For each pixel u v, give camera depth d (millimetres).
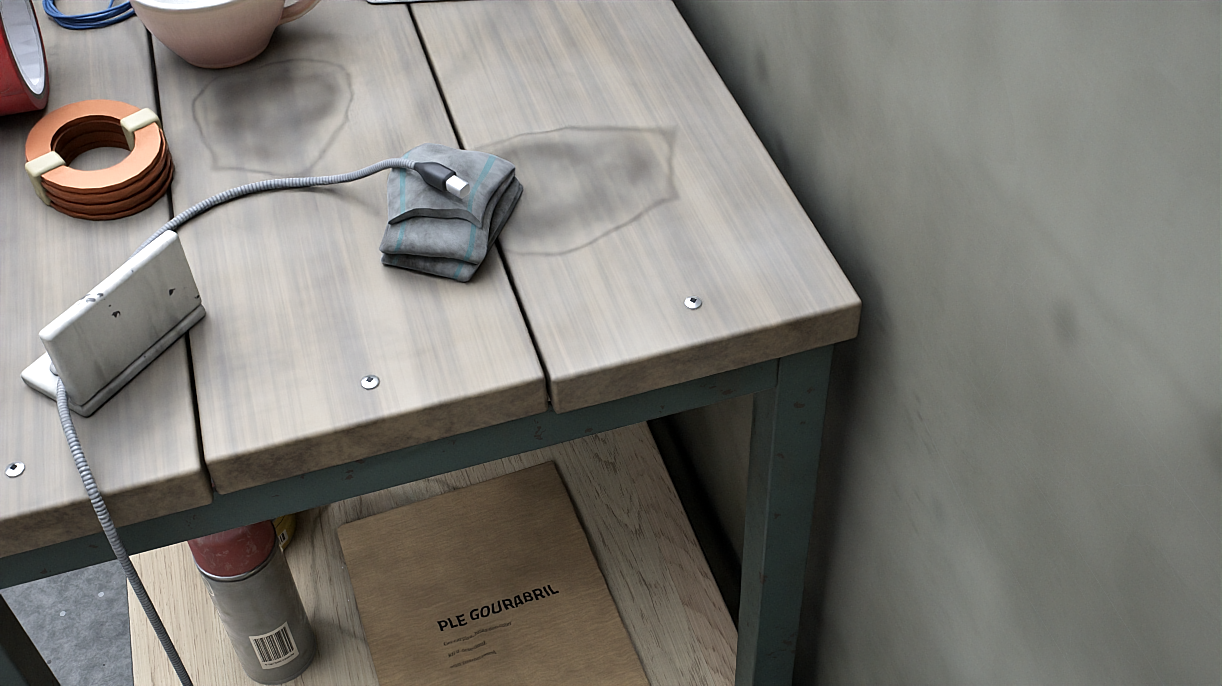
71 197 798
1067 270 558
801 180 839
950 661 790
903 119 675
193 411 704
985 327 643
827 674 1049
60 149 839
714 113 864
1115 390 544
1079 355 565
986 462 678
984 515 695
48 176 802
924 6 624
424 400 702
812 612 1048
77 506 667
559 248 780
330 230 797
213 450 683
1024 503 647
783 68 823
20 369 726
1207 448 493
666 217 796
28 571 703
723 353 736
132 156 813
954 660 784
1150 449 530
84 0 981
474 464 753
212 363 725
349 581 1230
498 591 1212
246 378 717
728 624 1187
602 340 728
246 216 808
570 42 925
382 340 733
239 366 723
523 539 1251
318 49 928
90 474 663
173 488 678
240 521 727
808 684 1110
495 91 888
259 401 705
